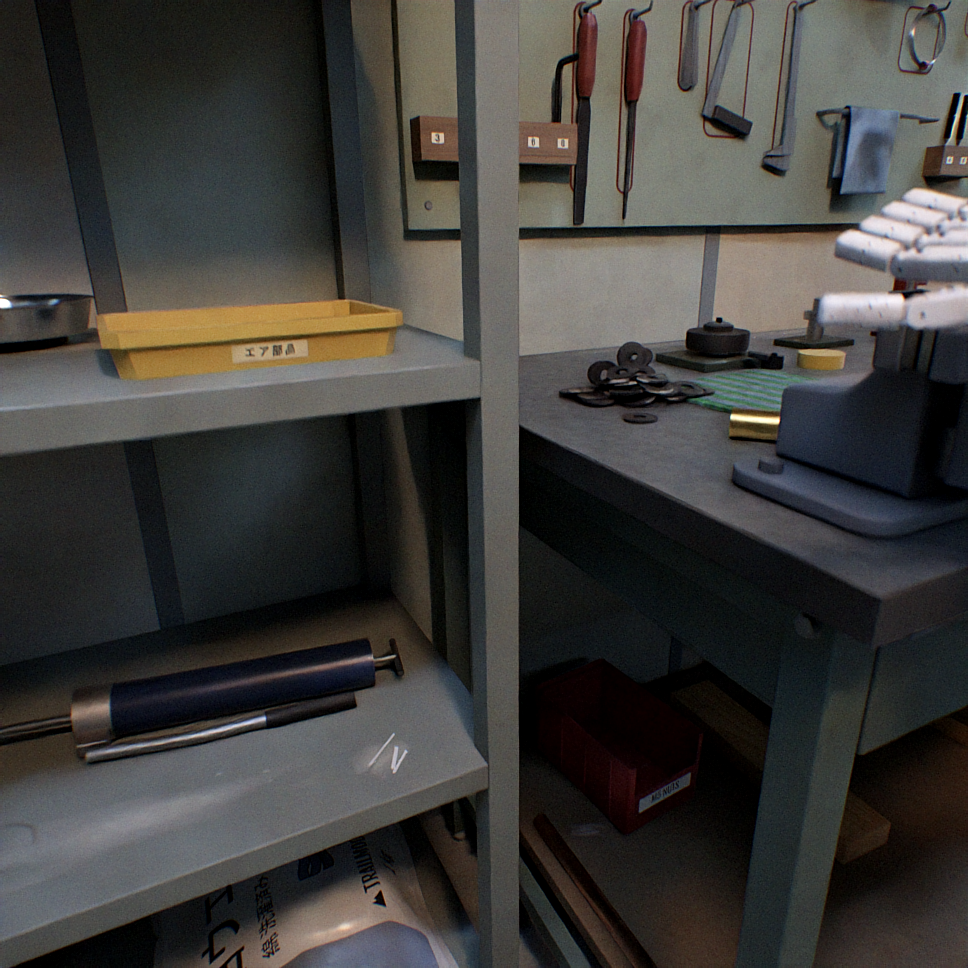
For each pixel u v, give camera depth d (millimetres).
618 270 1103
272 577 1004
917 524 426
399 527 1070
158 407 468
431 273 973
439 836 1236
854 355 1022
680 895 940
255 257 868
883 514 422
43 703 801
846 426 472
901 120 1239
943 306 263
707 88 1049
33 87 728
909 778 1132
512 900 773
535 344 1078
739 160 1113
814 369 927
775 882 504
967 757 1175
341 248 872
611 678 1230
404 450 1035
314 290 911
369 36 850
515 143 519
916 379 423
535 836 1035
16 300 723
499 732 689
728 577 508
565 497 699
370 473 979
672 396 751
